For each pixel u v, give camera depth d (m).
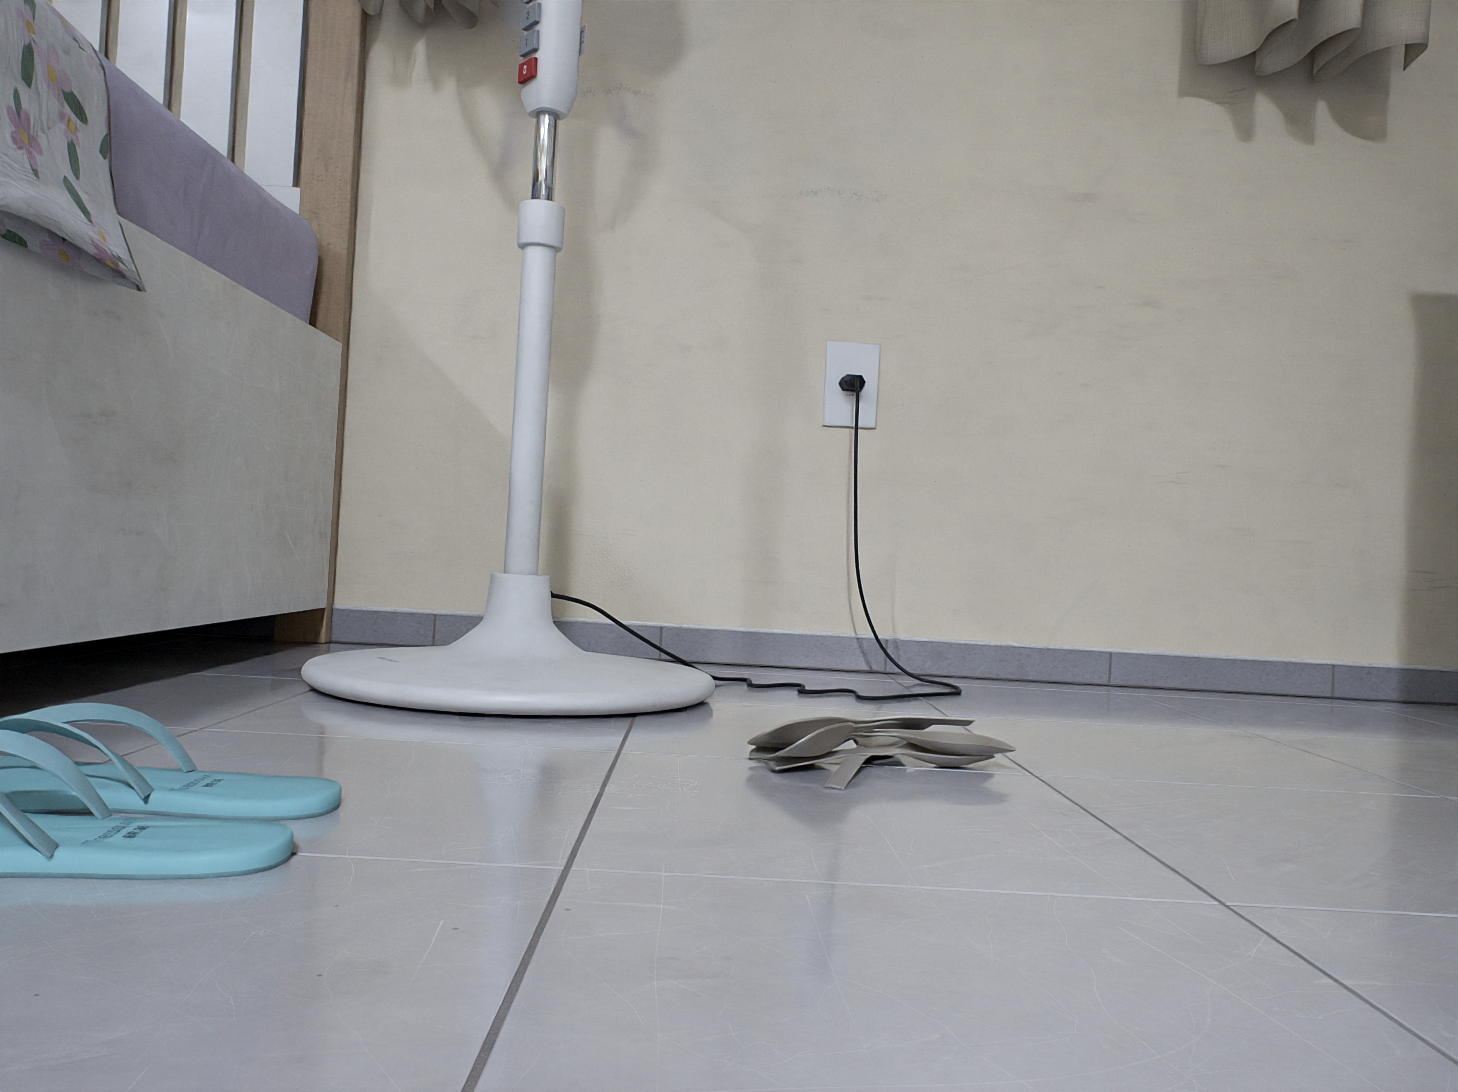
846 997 0.396
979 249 1.584
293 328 1.357
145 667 1.182
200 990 0.371
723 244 1.579
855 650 1.570
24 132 0.817
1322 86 1.591
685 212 1.579
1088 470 1.584
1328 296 1.590
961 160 1.584
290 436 1.367
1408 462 1.590
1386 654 1.588
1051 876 0.570
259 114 1.541
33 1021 0.341
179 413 1.081
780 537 1.578
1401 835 0.713
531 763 0.786
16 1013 0.346
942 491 1.581
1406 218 1.592
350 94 1.538
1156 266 1.587
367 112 1.574
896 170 1.583
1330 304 1.590
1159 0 1.589
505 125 1.576
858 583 1.488
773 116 1.581
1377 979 0.446
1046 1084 0.338
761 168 1.581
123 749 0.753
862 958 0.436
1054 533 1.583
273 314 1.294
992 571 1.582
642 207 1.578
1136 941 0.475
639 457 1.576
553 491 1.574
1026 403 1.583
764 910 0.488
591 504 1.575
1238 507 1.587
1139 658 1.576
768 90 1.581
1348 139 1.592
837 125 1.582
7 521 0.825
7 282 0.810
